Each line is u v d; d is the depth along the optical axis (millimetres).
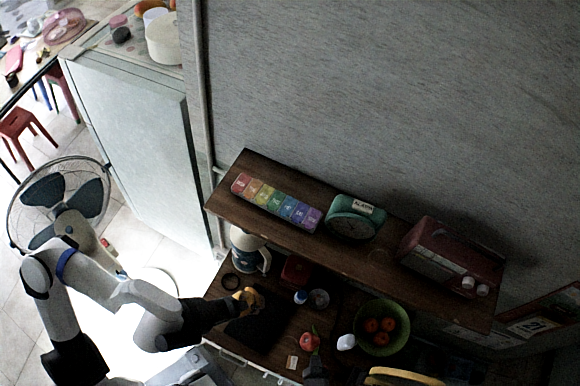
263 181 842
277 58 608
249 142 864
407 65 501
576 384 1400
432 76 494
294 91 659
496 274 636
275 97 696
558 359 1748
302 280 1201
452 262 653
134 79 924
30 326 1680
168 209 1649
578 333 864
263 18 544
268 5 517
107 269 1307
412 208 784
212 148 965
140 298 553
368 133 663
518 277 793
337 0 460
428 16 415
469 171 610
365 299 1304
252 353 1156
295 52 580
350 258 767
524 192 572
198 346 1655
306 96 657
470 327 703
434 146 607
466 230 752
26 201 837
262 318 1218
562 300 762
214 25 598
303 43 556
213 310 704
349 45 520
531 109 437
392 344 1193
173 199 1502
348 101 620
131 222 2164
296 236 780
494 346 1266
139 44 1008
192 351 1625
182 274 2039
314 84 623
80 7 3494
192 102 829
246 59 641
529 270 746
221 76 710
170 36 903
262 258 1236
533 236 648
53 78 2134
